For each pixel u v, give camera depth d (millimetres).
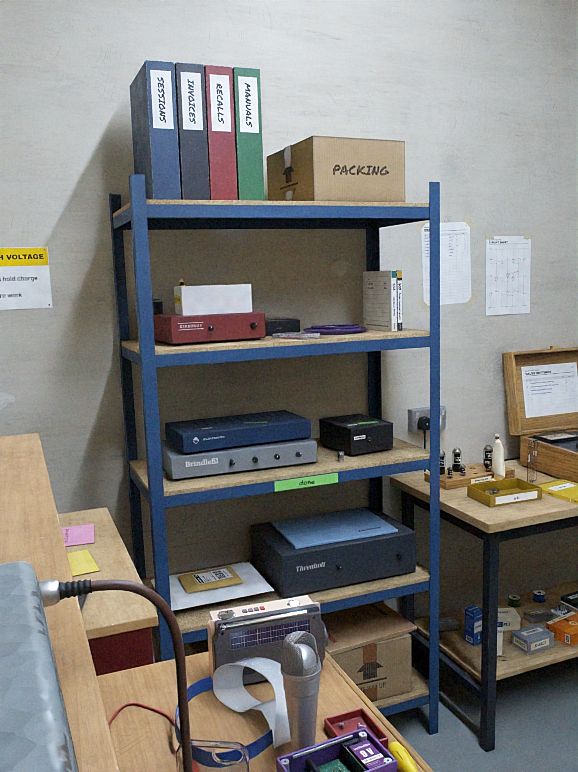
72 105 2052
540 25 2612
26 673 134
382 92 2411
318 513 2535
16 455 889
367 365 2529
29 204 2044
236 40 2203
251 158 1929
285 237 2350
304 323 2417
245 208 1859
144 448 2267
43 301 2090
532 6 2589
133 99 1985
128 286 2181
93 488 2223
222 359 1891
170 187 1859
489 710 2209
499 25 2547
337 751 836
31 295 2075
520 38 2587
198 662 1139
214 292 1984
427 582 2241
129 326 2198
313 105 2325
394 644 2253
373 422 2249
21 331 2082
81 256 2118
